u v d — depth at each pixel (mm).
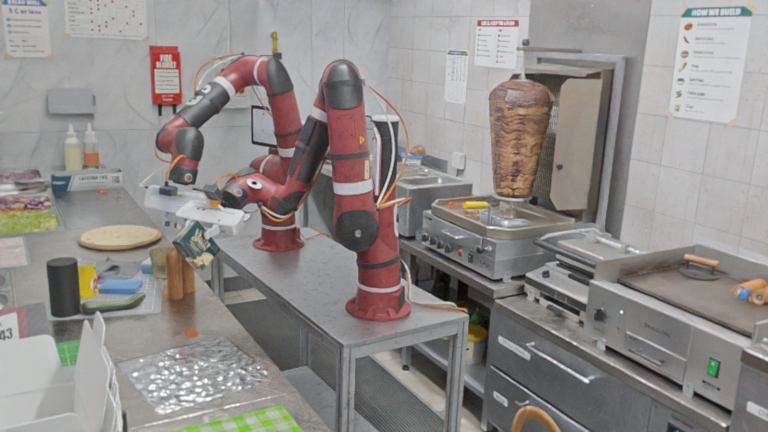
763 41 2444
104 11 3790
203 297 2056
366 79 4685
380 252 2087
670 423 2092
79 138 3889
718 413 1991
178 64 4007
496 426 2901
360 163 1825
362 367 3597
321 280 2418
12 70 3646
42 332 1080
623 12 2958
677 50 2748
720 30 2579
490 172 3865
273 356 3677
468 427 3080
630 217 3034
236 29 4172
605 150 3045
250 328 4016
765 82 2452
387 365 3629
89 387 423
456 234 3050
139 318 1890
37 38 3664
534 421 2651
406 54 4516
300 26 4365
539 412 813
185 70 4083
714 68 2614
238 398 1501
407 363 3566
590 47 3137
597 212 3120
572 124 2990
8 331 717
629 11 2930
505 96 2958
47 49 3700
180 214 1922
